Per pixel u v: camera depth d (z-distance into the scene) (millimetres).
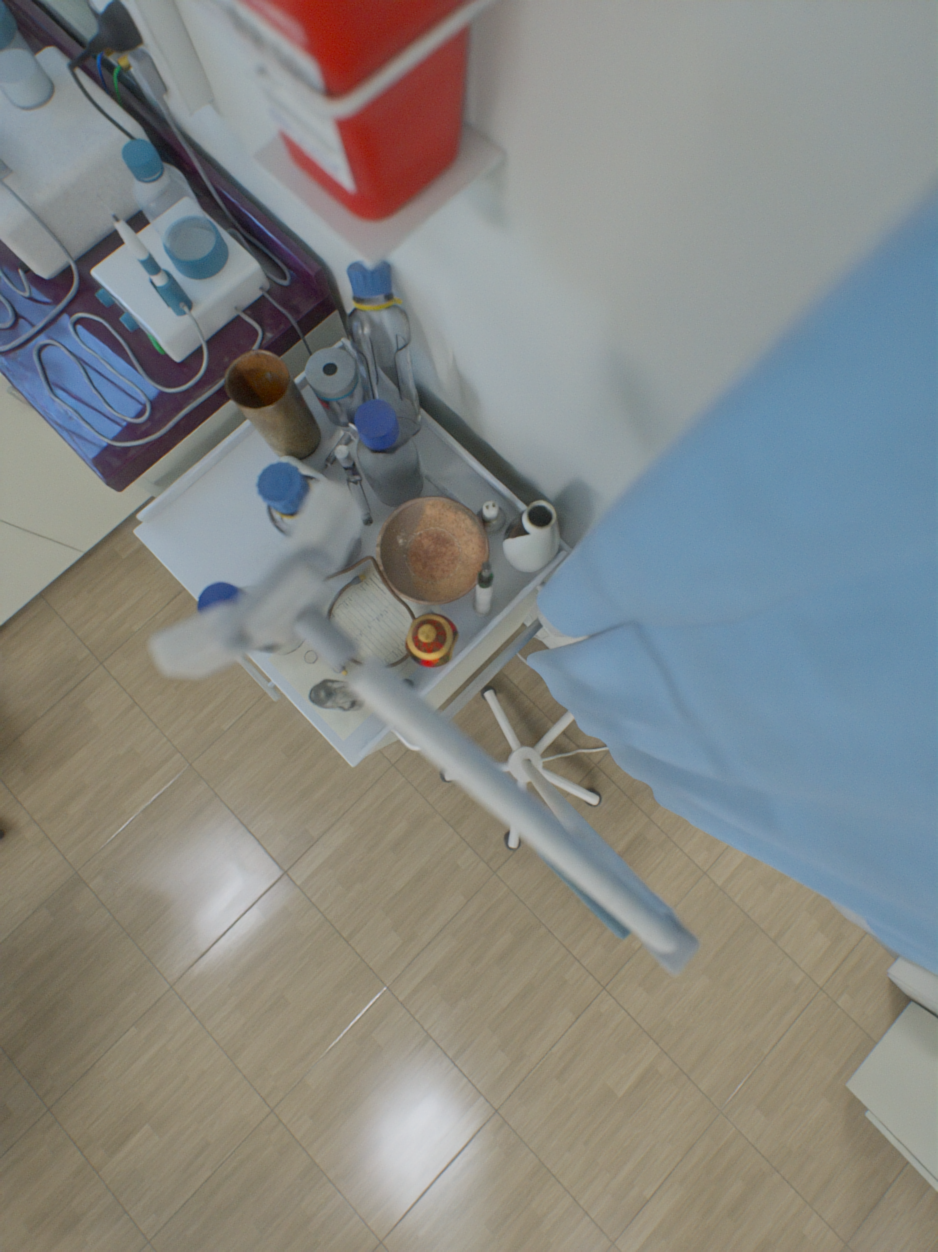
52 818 1503
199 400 731
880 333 123
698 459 206
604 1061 1399
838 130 227
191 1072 1396
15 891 1471
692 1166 1358
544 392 561
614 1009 1419
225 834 1495
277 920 1457
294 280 767
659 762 700
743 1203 1345
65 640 1588
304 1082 1392
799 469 165
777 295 299
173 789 1516
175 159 786
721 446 191
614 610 408
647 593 315
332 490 270
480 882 1473
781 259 283
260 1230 1337
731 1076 1392
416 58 265
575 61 287
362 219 351
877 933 539
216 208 788
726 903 1462
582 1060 1399
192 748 1535
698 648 336
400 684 276
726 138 260
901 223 116
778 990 1426
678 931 370
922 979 1347
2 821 1502
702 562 242
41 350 749
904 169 220
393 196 338
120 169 717
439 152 339
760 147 253
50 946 1447
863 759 247
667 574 273
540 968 1436
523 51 304
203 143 749
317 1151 1365
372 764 1526
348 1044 1406
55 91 702
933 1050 1296
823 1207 1343
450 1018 1416
